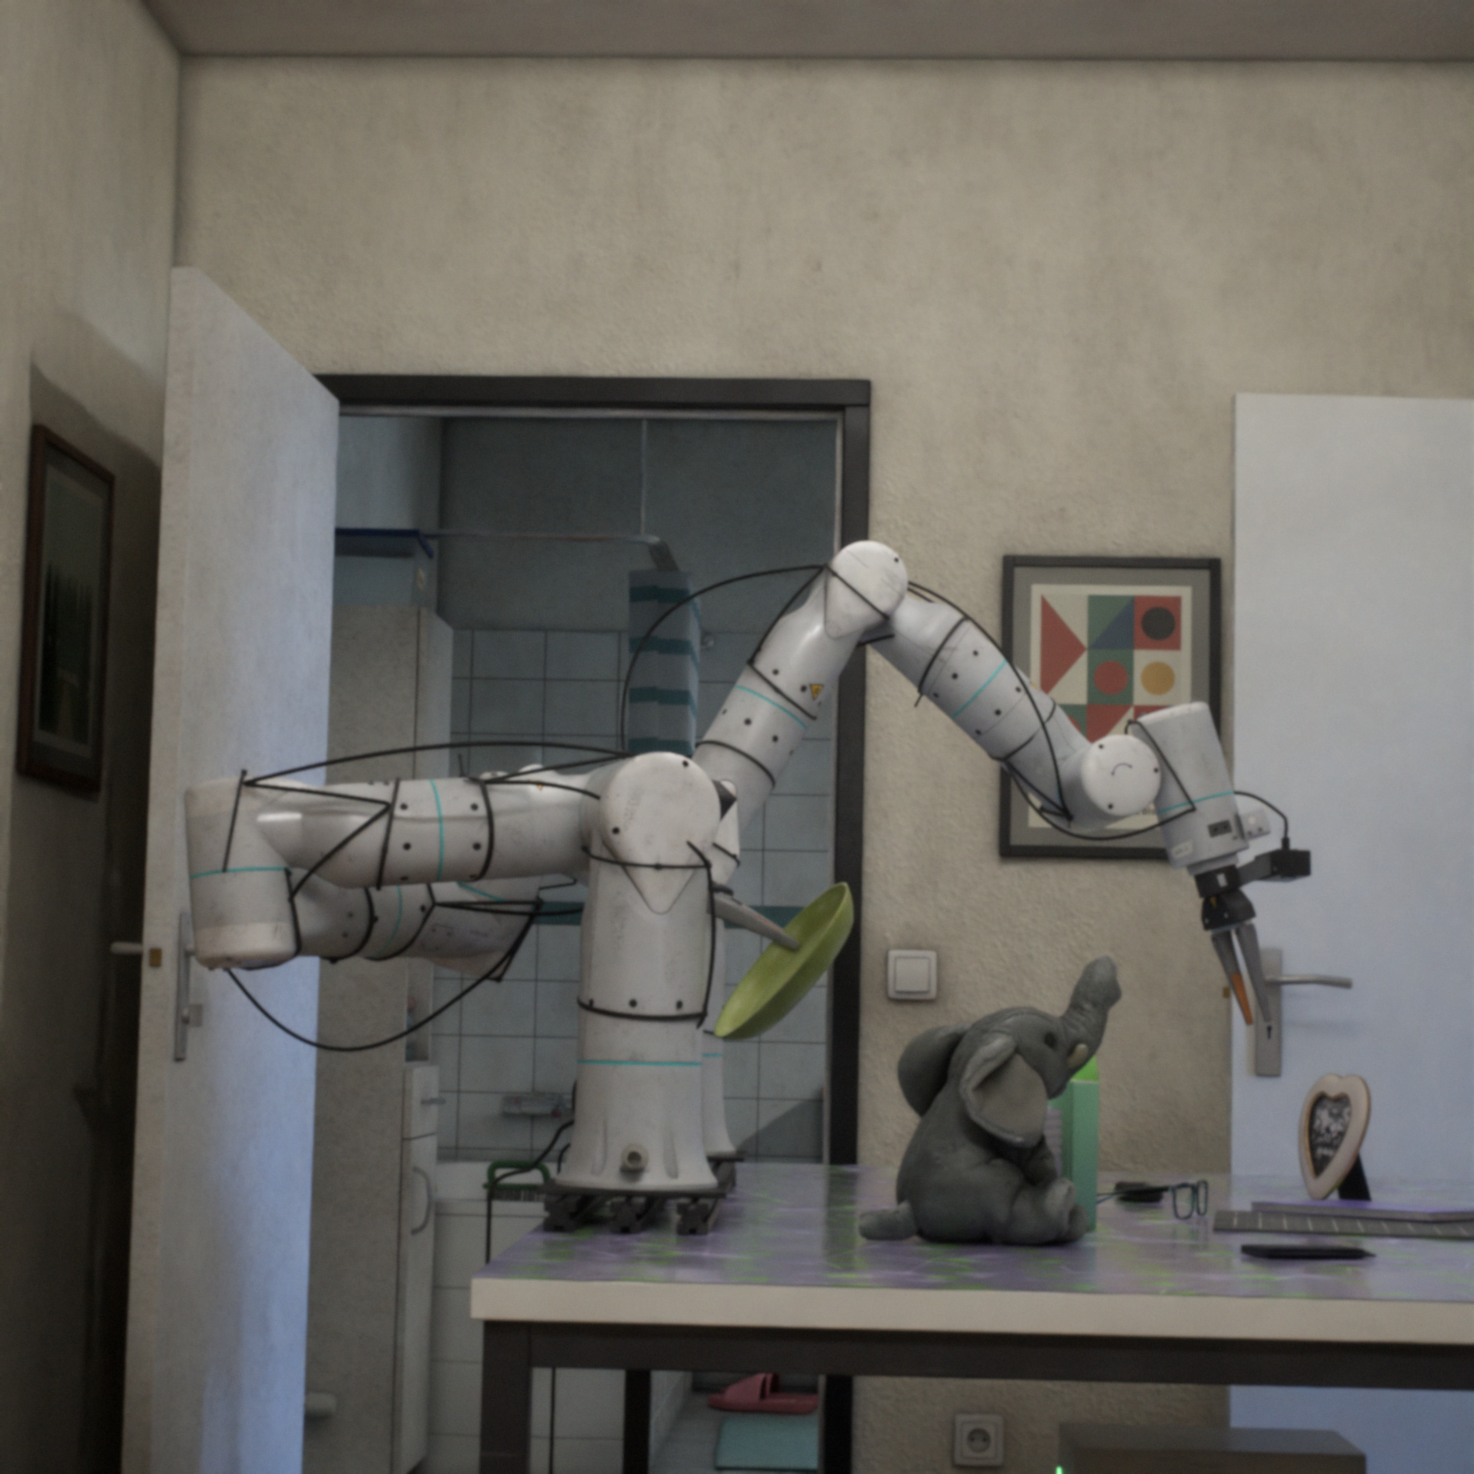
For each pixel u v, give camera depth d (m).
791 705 3.585
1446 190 4.960
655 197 5.029
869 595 3.597
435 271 5.036
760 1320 2.270
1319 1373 2.265
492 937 3.186
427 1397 6.090
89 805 4.587
